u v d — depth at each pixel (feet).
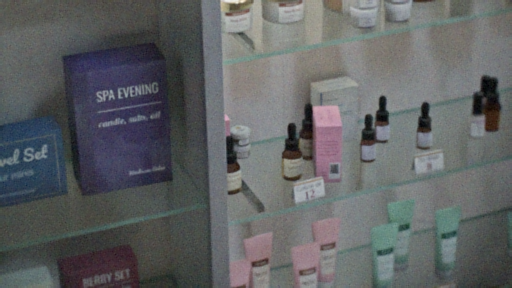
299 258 6.138
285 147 5.895
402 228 6.521
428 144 6.157
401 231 6.523
